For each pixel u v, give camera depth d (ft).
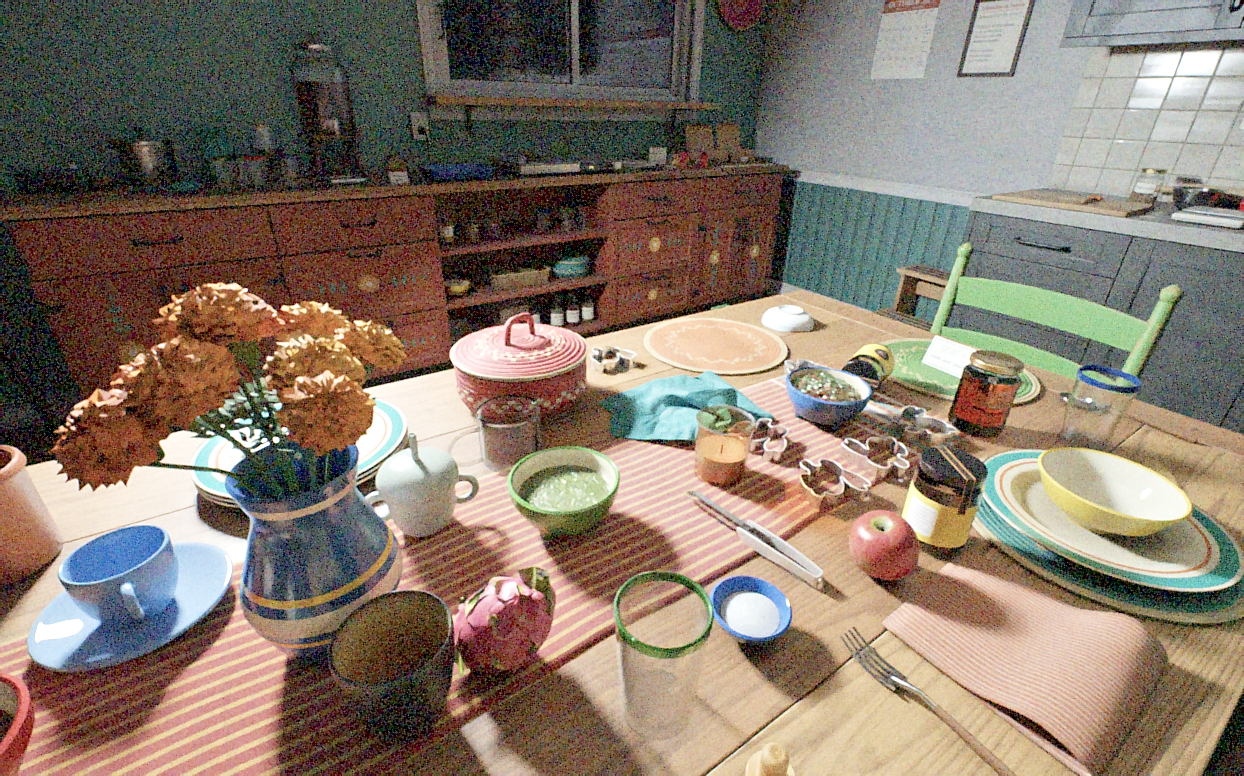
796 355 3.725
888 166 10.138
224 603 1.803
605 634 1.734
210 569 1.863
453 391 3.152
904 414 2.984
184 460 2.505
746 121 12.149
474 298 8.601
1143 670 1.598
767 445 2.654
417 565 1.971
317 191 6.741
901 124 9.778
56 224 5.629
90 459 1.022
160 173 6.562
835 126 10.802
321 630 1.462
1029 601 1.877
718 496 2.358
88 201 5.742
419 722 1.359
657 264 10.212
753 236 11.393
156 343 6.478
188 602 1.761
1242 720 2.335
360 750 1.410
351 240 7.203
